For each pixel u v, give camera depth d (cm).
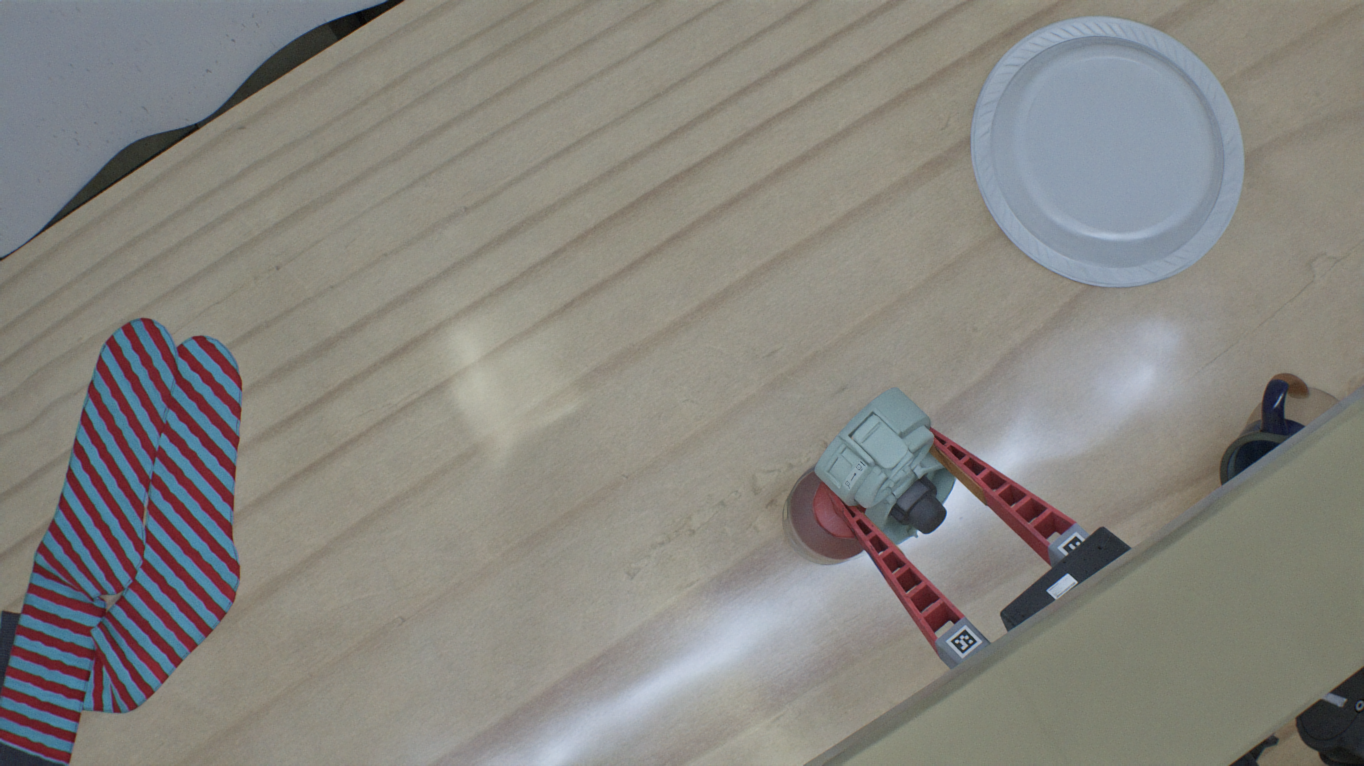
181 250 121.0
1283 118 122.1
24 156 110.8
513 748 115.4
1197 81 122.5
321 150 122.1
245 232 121.2
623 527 117.7
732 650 116.4
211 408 119.0
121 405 119.0
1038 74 120.7
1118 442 118.5
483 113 122.4
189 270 120.8
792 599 116.9
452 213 121.3
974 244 120.7
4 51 98.4
